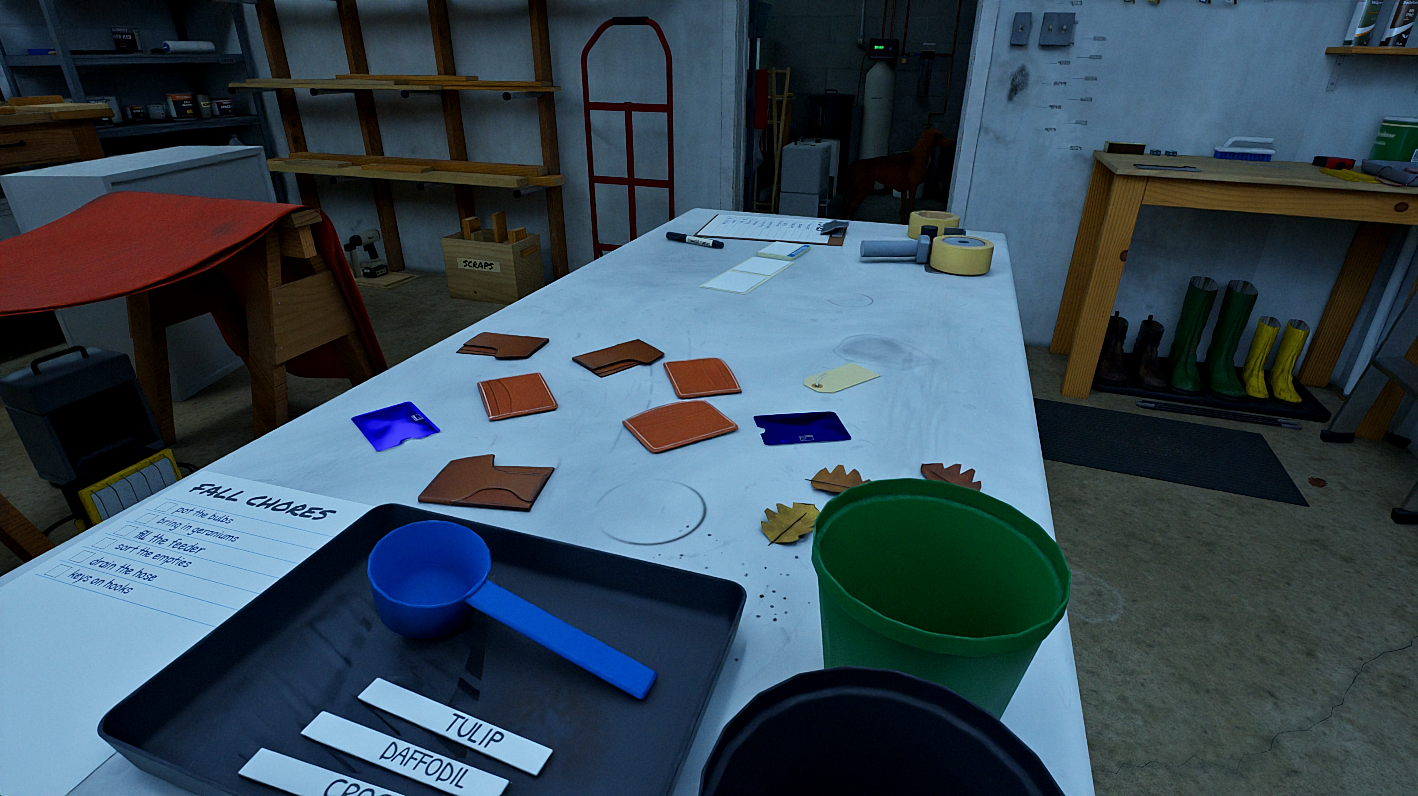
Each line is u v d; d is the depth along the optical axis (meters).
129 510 0.575
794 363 0.870
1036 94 2.532
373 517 0.524
